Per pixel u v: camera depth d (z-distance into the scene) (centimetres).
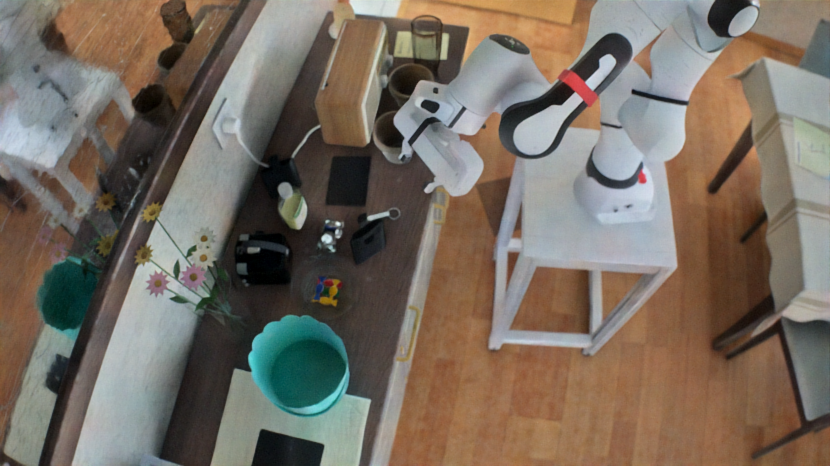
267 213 133.4
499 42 87.1
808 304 129.6
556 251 128.8
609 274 210.9
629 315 155.9
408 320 143.7
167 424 112.8
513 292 148.3
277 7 136.3
